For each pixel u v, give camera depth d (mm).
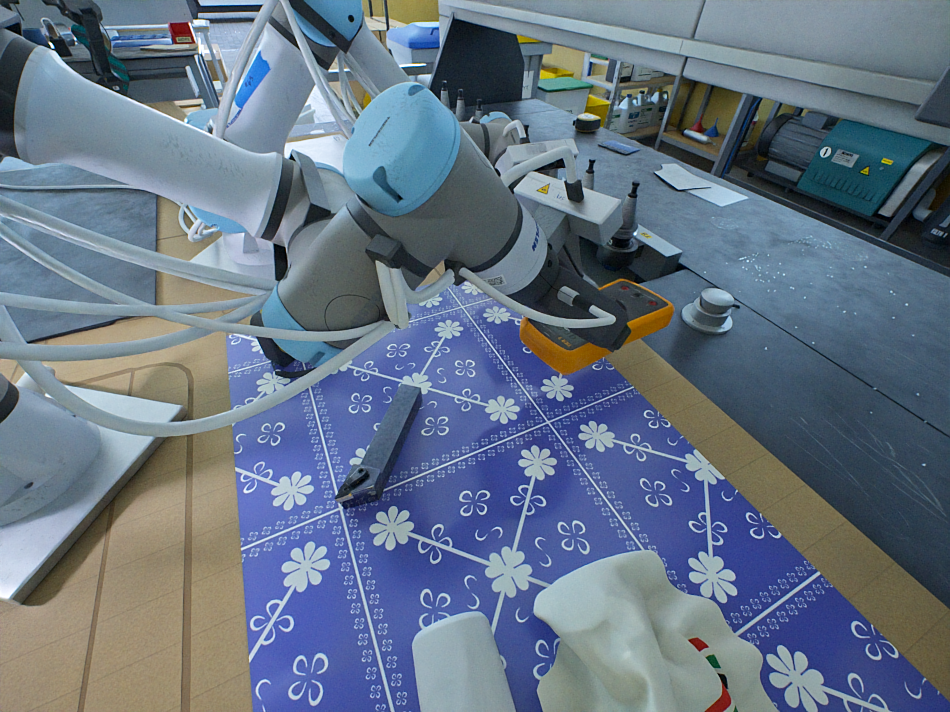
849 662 312
